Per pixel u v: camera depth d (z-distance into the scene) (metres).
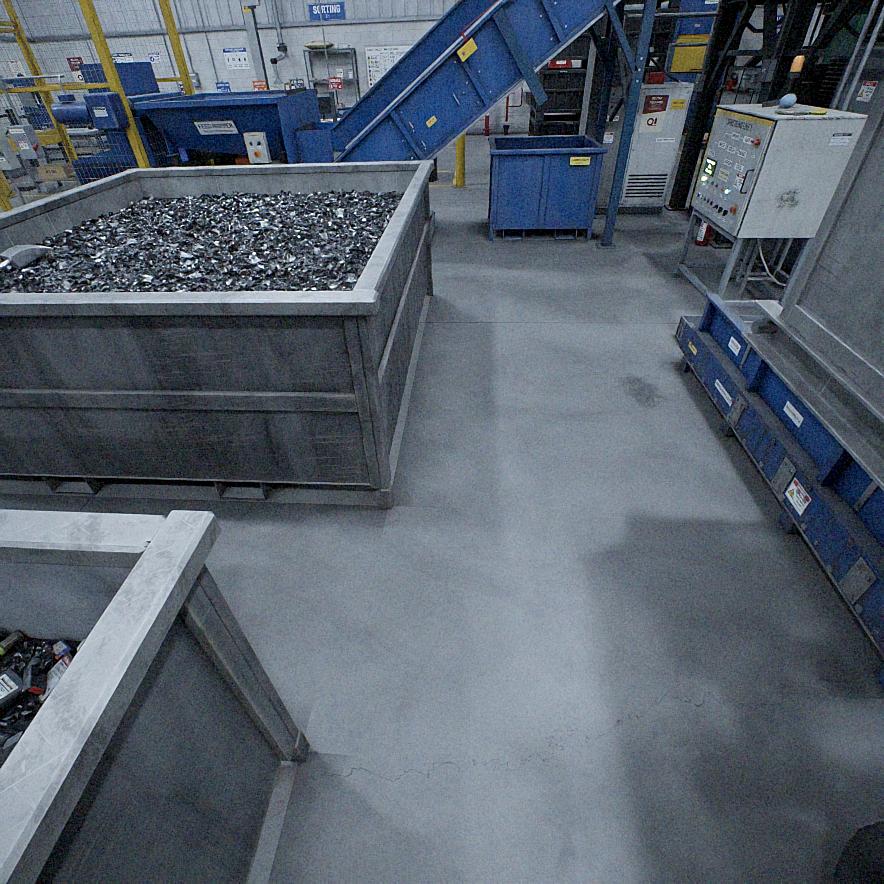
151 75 5.266
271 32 11.592
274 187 3.768
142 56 12.063
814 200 3.185
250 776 1.161
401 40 11.523
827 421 1.267
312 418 1.990
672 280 4.355
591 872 1.238
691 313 3.808
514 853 1.273
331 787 1.403
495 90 4.432
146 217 3.300
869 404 1.125
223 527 2.206
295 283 2.205
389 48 11.616
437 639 1.752
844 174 1.237
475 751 1.465
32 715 0.907
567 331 3.628
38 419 2.097
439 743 1.486
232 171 3.705
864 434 1.200
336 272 2.309
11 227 2.754
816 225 3.281
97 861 0.675
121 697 0.632
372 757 1.461
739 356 2.600
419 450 2.592
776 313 1.516
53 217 3.031
